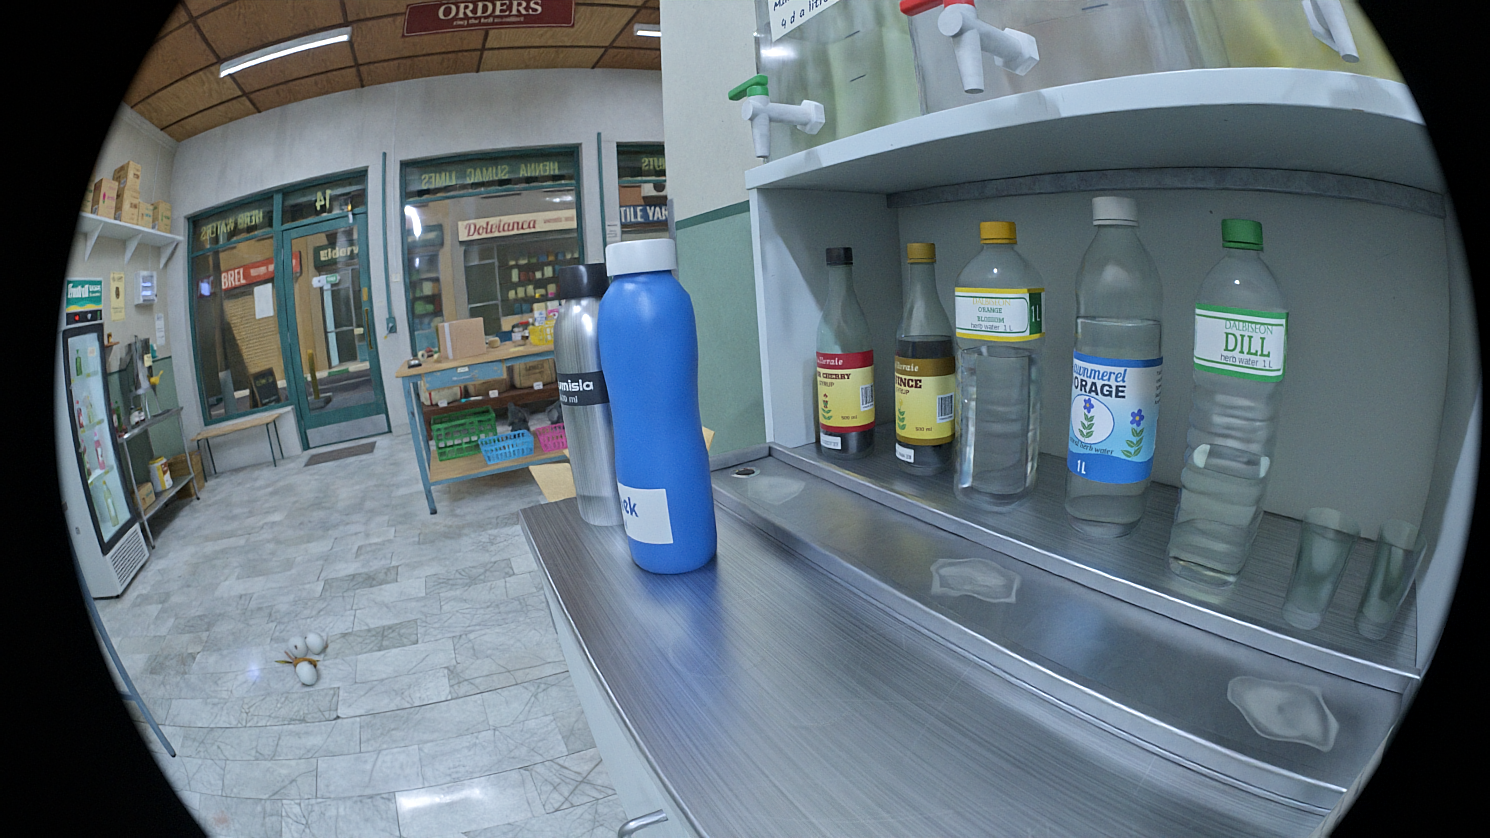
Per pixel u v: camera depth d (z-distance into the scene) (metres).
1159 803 0.151
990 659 0.279
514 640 1.616
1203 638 0.248
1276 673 0.189
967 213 0.654
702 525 0.430
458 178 4.633
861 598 0.377
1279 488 0.363
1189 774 0.160
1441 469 0.164
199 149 2.624
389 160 3.940
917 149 0.438
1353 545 0.267
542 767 1.078
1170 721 0.181
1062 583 0.349
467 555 2.208
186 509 2.427
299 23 2.047
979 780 0.203
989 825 0.174
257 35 1.842
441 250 13.462
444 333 2.720
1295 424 0.344
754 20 0.955
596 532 0.507
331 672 1.277
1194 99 0.218
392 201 4.039
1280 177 0.298
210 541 2.024
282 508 2.638
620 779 0.511
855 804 0.201
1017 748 0.217
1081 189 0.495
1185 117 0.245
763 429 1.214
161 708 0.672
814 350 0.717
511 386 4.879
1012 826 0.170
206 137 2.642
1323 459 0.316
